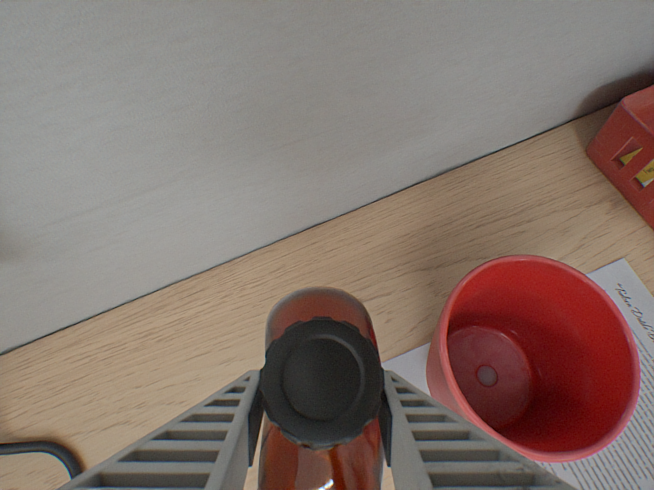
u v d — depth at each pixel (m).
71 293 0.295
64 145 0.196
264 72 0.213
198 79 0.199
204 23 0.178
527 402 0.307
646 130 0.348
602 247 0.374
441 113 0.317
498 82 0.317
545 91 0.362
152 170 0.234
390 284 0.351
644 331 0.342
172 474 0.083
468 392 0.308
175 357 0.319
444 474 0.085
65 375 0.310
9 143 0.183
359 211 0.378
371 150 0.316
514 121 0.383
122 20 0.162
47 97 0.173
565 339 0.282
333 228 0.370
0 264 0.241
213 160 0.249
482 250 0.367
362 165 0.328
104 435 0.295
